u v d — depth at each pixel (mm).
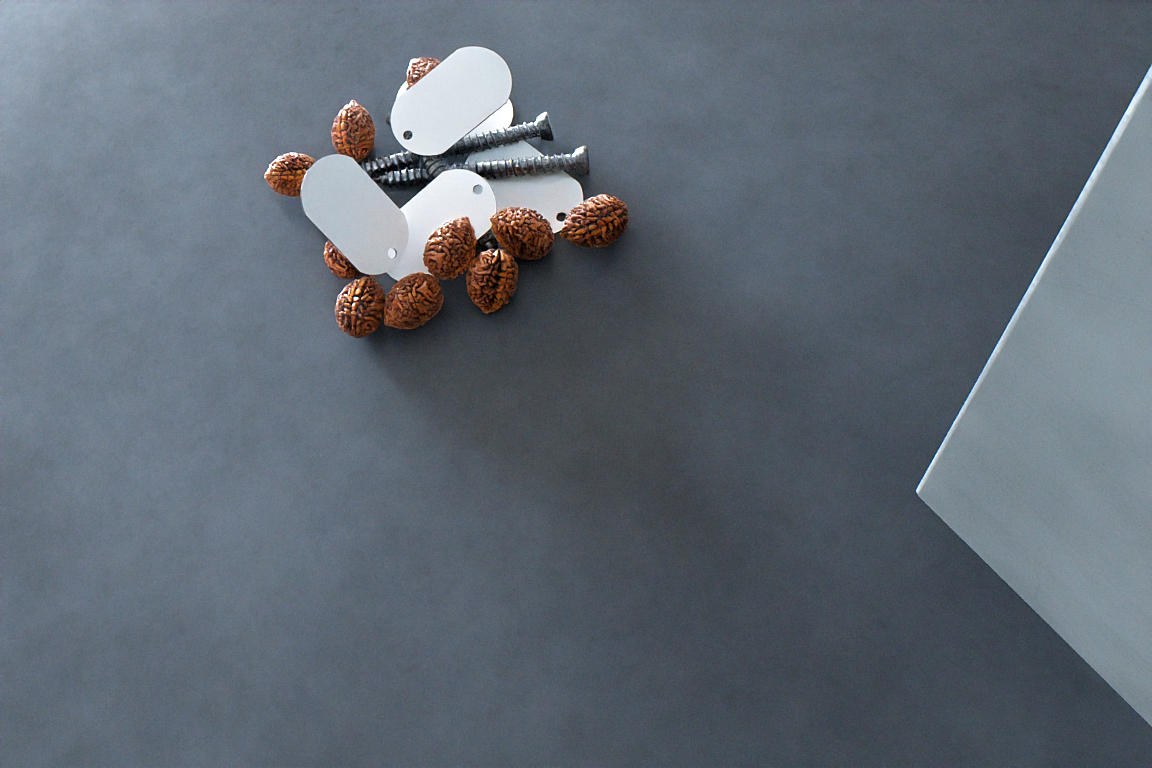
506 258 391
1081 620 264
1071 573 257
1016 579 282
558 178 421
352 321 401
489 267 391
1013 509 264
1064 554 255
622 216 393
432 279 402
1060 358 218
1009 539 274
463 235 397
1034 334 221
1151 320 190
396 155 443
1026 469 250
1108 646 260
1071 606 265
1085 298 202
